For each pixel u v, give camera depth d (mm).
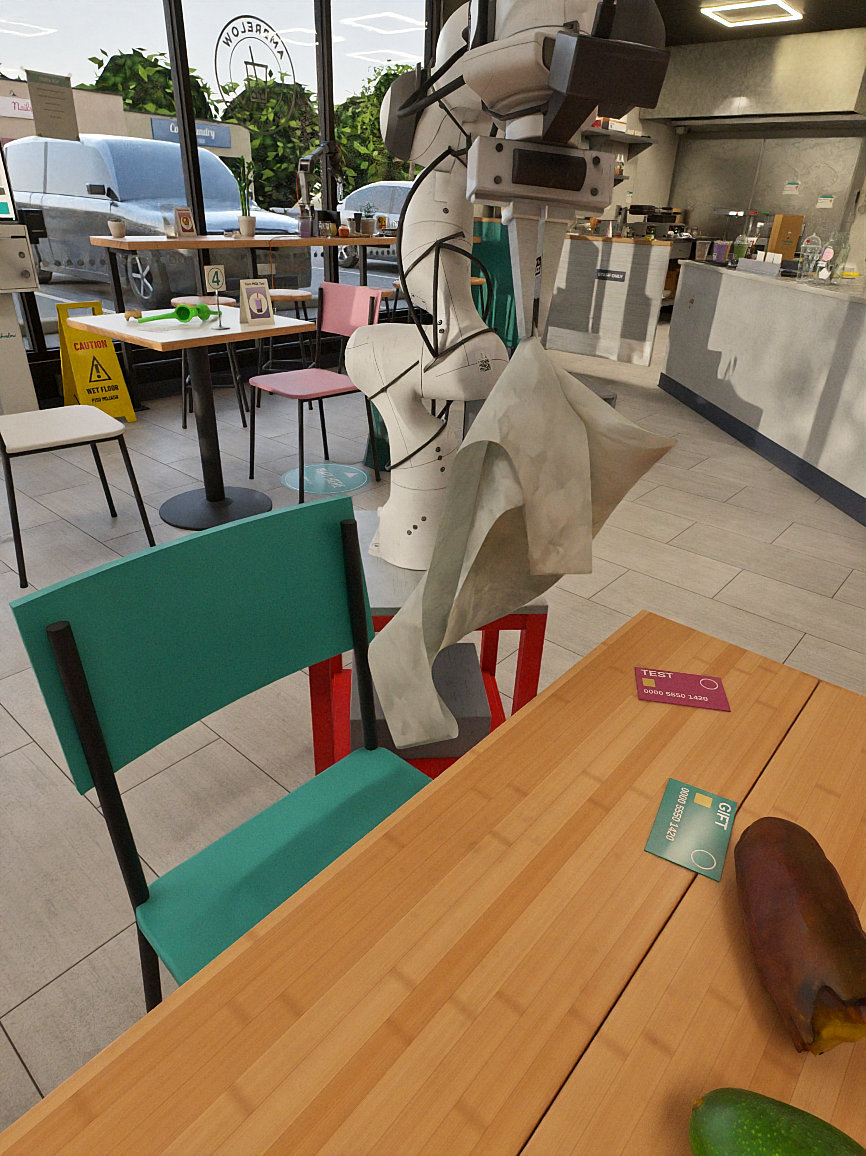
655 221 7522
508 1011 407
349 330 3030
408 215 1062
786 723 648
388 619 1088
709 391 4401
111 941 1211
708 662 731
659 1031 401
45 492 2961
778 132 7484
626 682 695
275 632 858
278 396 4509
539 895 477
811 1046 374
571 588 2390
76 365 3643
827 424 3238
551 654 2035
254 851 840
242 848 844
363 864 493
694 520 2957
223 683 817
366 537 1294
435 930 451
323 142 4466
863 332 2995
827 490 3234
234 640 820
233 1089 367
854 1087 379
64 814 1451
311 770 1588
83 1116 354
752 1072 383
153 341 2170
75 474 3159
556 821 535
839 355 3152
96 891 1295
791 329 3521
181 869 814
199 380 2593
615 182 7119
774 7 5488
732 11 5645
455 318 1032
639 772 584
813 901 407
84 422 2337
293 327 2517
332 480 3212
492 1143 350
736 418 4064
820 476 3286
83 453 3411
